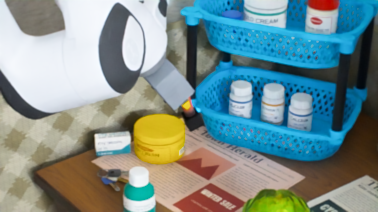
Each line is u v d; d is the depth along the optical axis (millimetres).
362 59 1519
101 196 1376
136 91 1574
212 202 1362
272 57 1405
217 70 1637
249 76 1650
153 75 1126
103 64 954
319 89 1600
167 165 1460
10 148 1434
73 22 974
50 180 1416
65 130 1498
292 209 1131
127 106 1574
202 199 1369
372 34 1498
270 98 1552
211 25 1425
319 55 1369
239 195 1381
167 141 1441
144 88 1585
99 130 1552
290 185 1410
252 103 1658
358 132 1573
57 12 1397
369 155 1500
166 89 1125
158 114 1513
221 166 1459
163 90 1123
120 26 975
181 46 1606
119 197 1374
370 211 1342
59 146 1504
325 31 1434
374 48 1588
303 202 1153
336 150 1501
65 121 1490
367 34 1494
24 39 1014
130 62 981
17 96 1002
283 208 1126
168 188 1396
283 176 1433
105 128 1559
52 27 1402
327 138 1413
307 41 1355
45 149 1485
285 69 1807
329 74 1705
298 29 1531
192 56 1458
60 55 973
